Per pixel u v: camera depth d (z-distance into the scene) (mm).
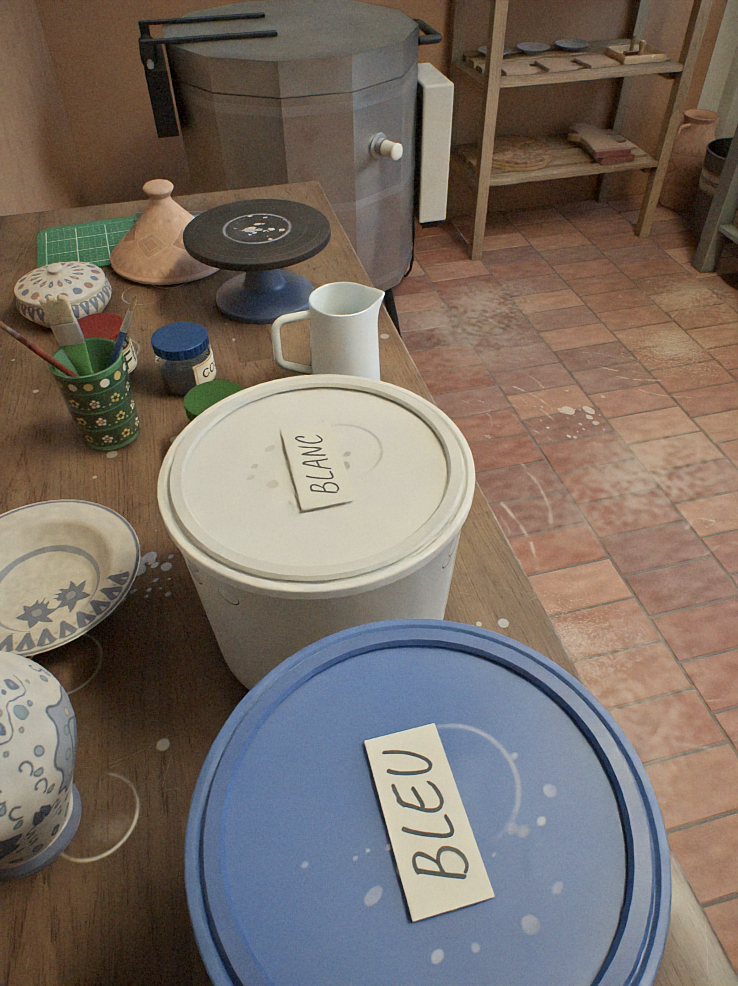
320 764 383
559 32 2664
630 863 344
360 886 341
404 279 2679
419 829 356
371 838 356
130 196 2672
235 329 1038
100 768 577
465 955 321
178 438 572
